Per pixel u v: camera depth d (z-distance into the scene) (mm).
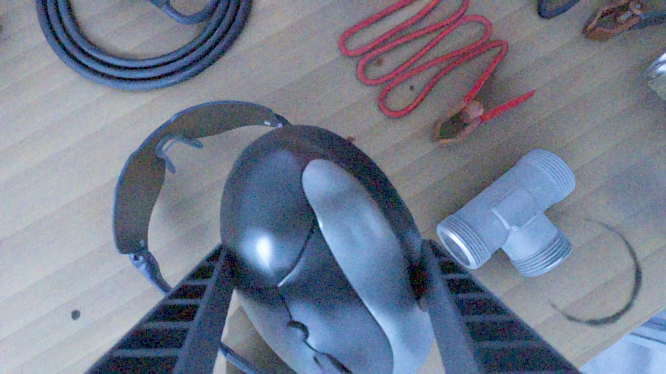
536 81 291
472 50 293
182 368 94
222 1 295
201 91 292
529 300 267
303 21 300
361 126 287
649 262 271
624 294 268
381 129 286
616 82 290
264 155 140
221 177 282
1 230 277
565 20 298
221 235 147
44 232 277
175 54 289
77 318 267
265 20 300
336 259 117
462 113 285
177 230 276
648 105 288
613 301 267
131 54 297
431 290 131
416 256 151
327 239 117
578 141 284
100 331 266
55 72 295
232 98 291
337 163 138
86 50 291
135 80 293
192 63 291
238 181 140
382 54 295
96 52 290
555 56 294
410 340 134
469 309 116
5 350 265
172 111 290
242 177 139
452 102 289
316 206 119
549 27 297
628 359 1054
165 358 97
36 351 265
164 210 279
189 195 280
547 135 285
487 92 290
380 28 298
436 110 288
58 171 283
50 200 280
